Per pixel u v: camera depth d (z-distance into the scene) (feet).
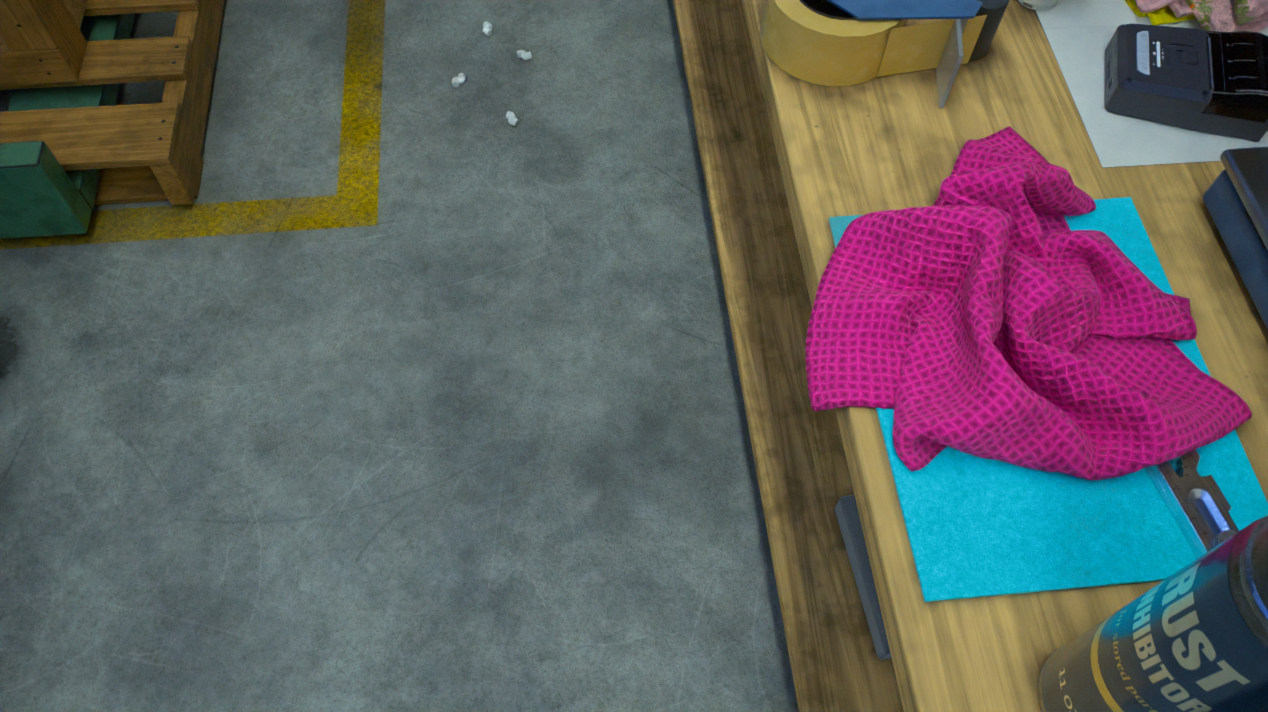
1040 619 1.906
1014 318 2.059
